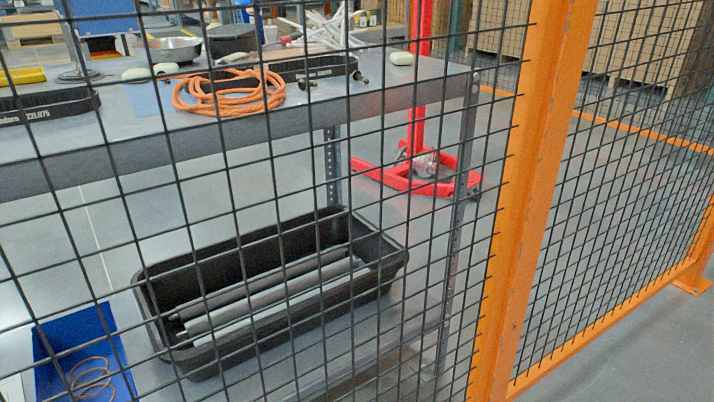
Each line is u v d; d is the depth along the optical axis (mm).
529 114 695
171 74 397
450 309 1238
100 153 588
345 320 1215
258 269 1380
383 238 1319
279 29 5086
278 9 5941
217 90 781
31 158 363
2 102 704
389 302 1275
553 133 727
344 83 834
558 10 633
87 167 586
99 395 1013
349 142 538
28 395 1020
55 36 6326
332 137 1514
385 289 1270
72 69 962
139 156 616
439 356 875
